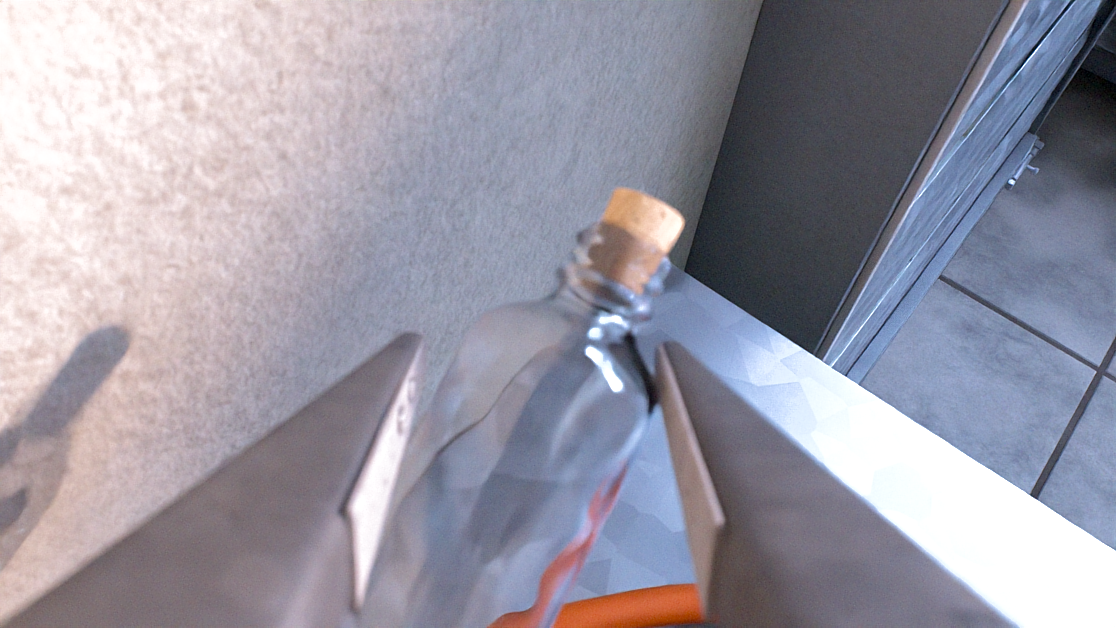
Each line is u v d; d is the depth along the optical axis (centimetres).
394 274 29.6
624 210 17.5
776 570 10.4
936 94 39.9
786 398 40.1
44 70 15.9
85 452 22.4
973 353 154.8
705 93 43.6
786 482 12.5
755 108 46.9
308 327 27.2
